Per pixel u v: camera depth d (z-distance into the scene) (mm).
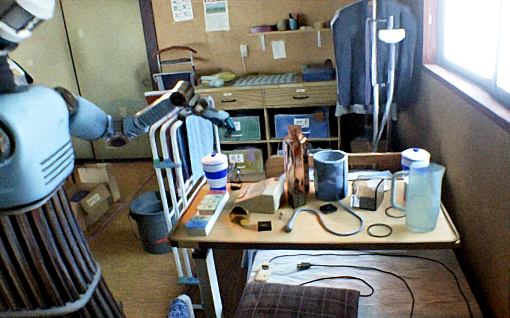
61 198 1073
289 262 1563
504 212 1215
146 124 1343
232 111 3467
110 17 3445
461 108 1630
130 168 3813
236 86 2986
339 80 2547
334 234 1058
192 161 1748
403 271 1434
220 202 1232
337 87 2675
